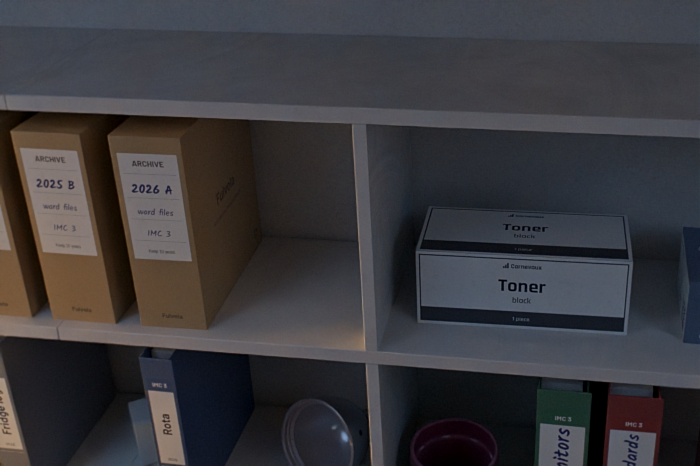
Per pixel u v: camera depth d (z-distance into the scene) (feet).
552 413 4.284
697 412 5.352
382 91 3.906
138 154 4.056
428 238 4.382
